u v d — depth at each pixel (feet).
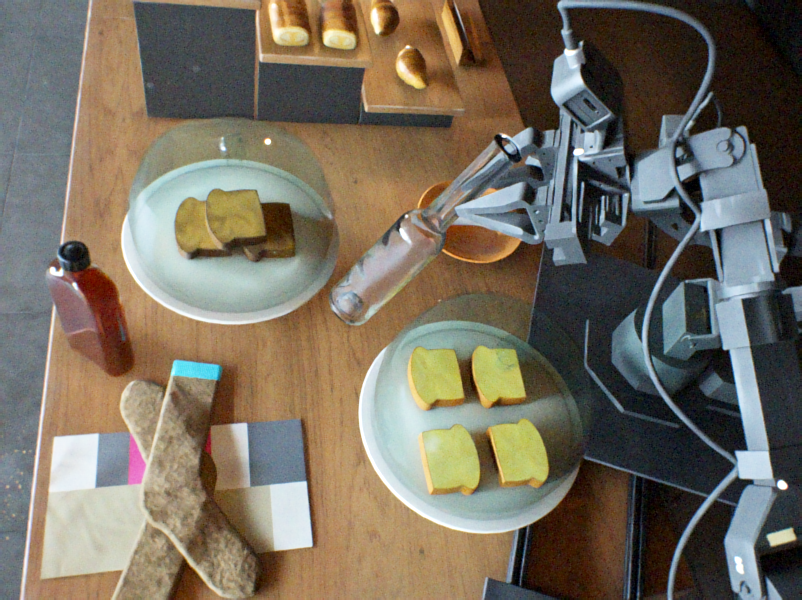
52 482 2.743
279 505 2.872
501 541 2.981
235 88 3.888
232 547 2.725
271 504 2.868
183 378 3.084
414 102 4.123
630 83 10.354
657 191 1.720
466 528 2.674
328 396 3.198
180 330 3.235
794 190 9.708
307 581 2.734
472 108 4.567
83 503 2.723
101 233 3.445
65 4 8.814
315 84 3.962
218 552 2.705
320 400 3.179
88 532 2.668
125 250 3.065
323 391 3.207
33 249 6.742
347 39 3.741
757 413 1.627
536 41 10.471
